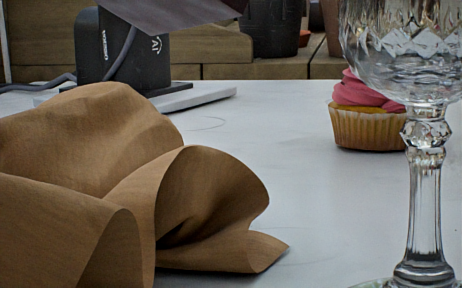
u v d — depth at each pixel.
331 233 0.473
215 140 0.715
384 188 0.559
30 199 0.351
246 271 0.408
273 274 0.415
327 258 0.435
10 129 0.441
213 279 0.411
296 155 0.655
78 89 0.489
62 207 0.350
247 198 0.433
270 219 0.501
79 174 0.434
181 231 0.421
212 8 0.547
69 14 1.135
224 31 1.112
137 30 0.861
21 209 0.351
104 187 0.430
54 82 0.955
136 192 0.398
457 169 0.602
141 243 0.396
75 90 0.490
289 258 0.436
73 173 0.434
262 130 0.750
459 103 0.854
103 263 0.380
